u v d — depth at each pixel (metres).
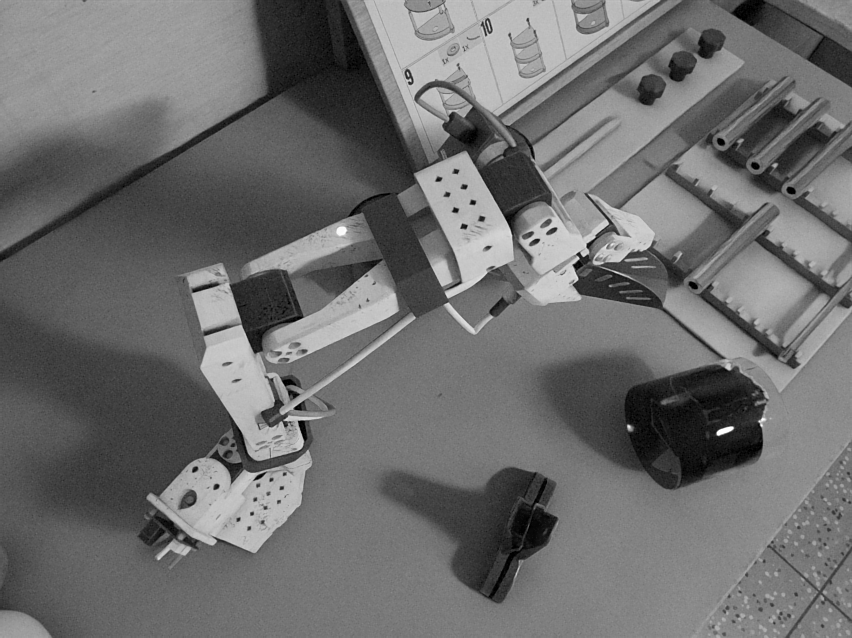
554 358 0.566
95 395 0.543
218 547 0.489
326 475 0.516
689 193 0.647
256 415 0.354
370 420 0.537
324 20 0.709
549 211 0.299
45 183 0.605
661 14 0.753
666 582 0.484
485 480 0.516
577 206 0.364
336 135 0.680
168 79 0.622
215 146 0.670
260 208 0.635
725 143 0.646
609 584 0.482
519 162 0.308
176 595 0.474
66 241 0.613
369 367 0.559
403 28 0.576
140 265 0.602
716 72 0.726
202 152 0.666
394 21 0.569
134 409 0.538
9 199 0.590
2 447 0.521
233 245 0.614
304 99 0.703
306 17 0.689
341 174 0.656
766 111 0.665
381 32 0.565
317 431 0.532
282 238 0.619
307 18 0.690
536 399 0.549
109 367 0.555
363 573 0.483
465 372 0.559
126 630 0.462
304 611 0.470
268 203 0.638
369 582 0.480
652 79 0.682
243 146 0.671
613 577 0.485
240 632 0.463
